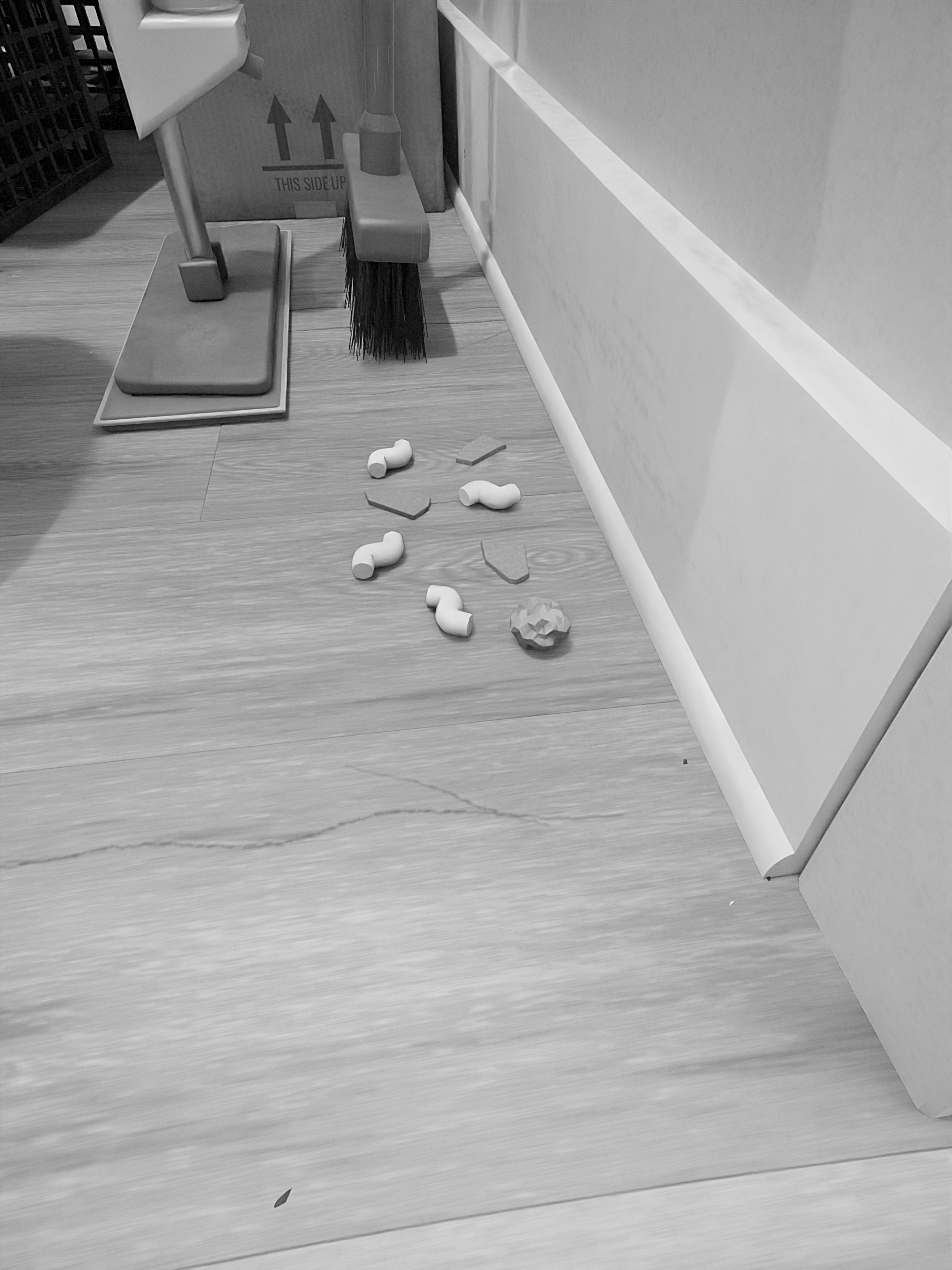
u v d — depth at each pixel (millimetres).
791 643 272
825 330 269
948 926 218
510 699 369
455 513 481
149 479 512
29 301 729
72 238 856
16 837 319
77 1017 268
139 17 532
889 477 211
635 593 415
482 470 516
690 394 332
